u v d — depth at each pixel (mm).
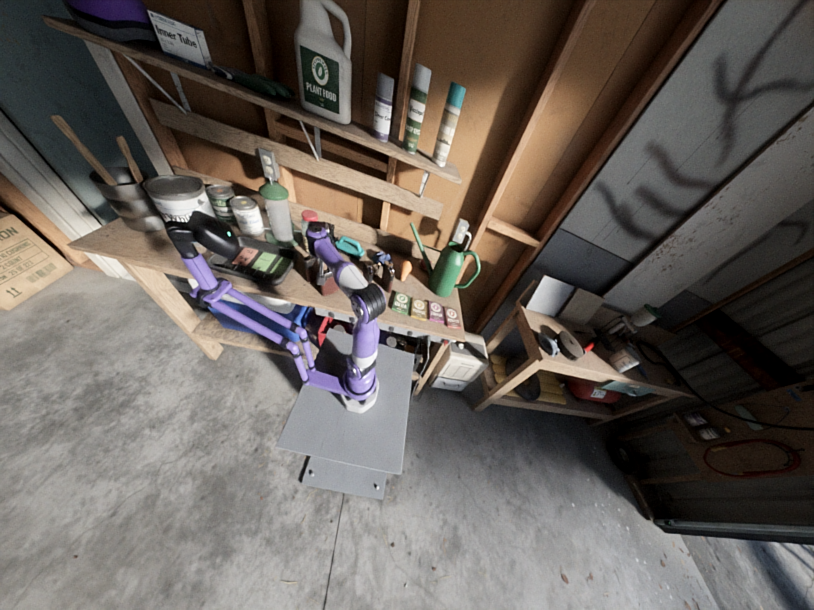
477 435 1602
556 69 692
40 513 754
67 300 1205
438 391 1724
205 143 923
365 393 630
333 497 1110
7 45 804
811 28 580
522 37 694
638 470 1905
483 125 877
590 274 1317
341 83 629
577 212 1036
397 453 648
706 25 648
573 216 1052
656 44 686
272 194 794
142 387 1097
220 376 1263
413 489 1256
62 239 1222
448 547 1140
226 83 592
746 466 1284
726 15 577
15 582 656
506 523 1302
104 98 1132
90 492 830
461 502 1295
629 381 1228
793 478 1199
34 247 1138
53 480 811
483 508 1313
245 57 732
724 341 1475
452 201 1115
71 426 918
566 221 1072
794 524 1079
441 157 768
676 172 885
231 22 672
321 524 1031
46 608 651
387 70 762
